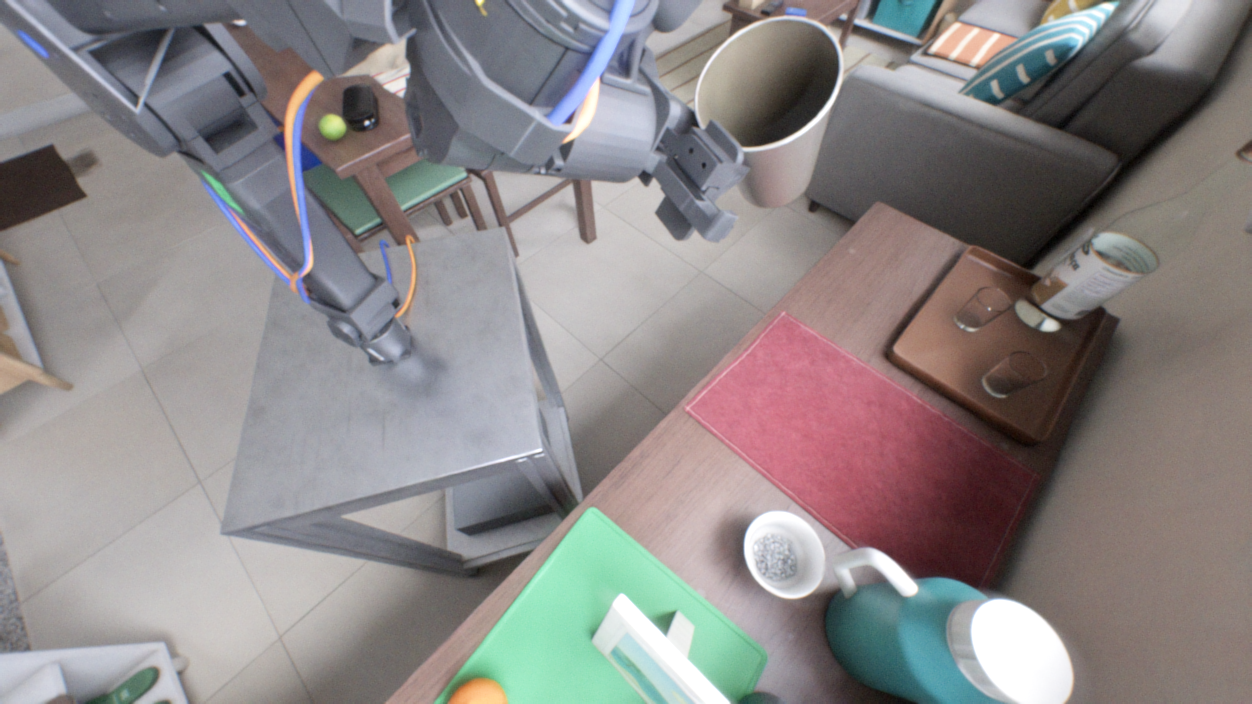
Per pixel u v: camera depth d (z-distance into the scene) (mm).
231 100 302
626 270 1802
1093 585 400
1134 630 341
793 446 568
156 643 1048
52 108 2358
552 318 1676
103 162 2204
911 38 2643
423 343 622
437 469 526
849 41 2836
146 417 1467
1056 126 1331
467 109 147
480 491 1083
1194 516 364
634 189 2073
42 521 1294
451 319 645
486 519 1048
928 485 541
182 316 1691
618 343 1612
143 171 2166
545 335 1632
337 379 592
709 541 510
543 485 664
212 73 288
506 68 132
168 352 1604
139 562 1233
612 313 1685
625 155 217
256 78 311
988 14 2061
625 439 1414
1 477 1364
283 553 1242
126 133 291
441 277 688
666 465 558
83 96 273
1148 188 1047
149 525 1285
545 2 111
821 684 439
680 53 2756
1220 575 317
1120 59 1159
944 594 332
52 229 1951
